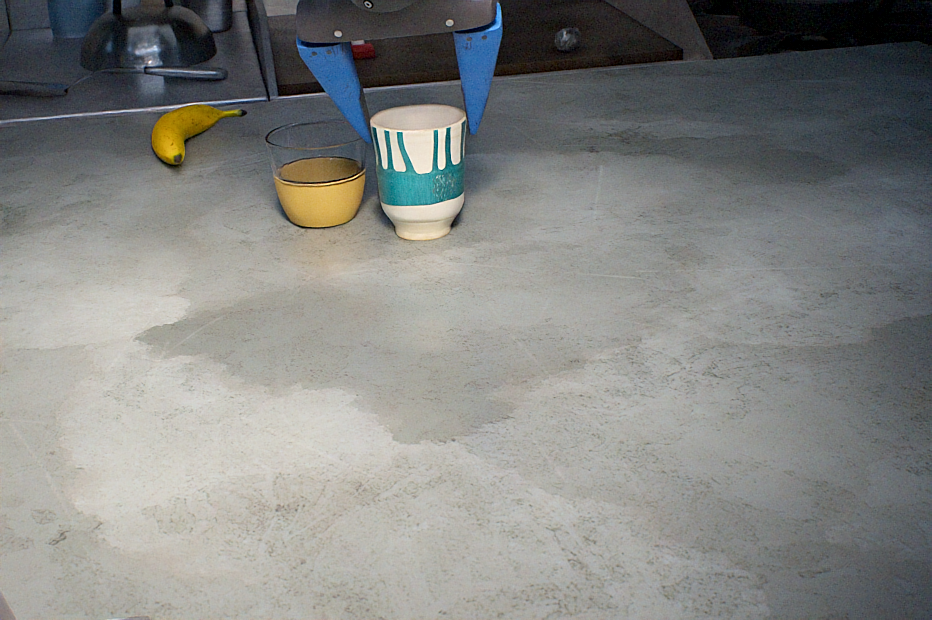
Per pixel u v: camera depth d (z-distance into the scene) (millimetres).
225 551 731
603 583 683
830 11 1881
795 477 765
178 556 729
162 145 1383
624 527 729
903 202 1166
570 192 1244
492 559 709
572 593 677
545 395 876
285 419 867
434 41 2076
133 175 1376
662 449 803
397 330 984
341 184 1173
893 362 889
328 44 1048
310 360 946
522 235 1149
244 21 2250
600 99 1536
